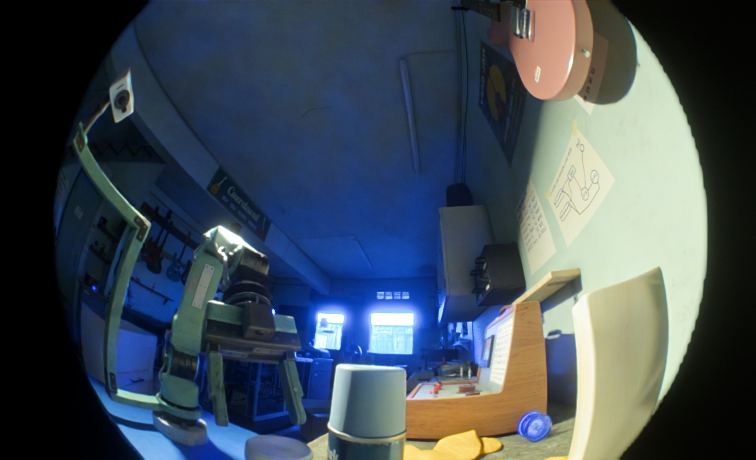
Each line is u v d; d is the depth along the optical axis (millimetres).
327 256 4535
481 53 912
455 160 2269
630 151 225
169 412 265
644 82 115
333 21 1166
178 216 3146
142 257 2189
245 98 1678
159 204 2740
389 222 3357
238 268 268
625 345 79
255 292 248
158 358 2252
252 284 251
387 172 2495
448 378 822
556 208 548
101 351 403
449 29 1174
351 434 98
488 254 890
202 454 237
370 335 4804
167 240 2908
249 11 981
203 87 1488
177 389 324
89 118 102
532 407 306
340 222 3428
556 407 376
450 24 1138
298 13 1081
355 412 106
